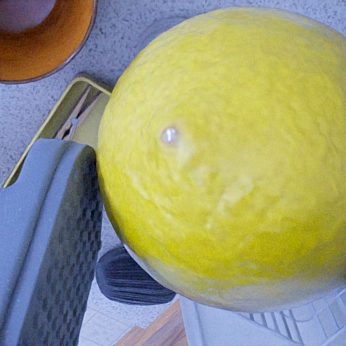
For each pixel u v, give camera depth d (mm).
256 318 1380
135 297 503
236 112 75
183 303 1697
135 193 87
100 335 1948
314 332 1182
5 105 433
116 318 1896
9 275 80
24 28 376
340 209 76
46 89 426
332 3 389
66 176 93
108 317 1891
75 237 98
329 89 75
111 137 92
